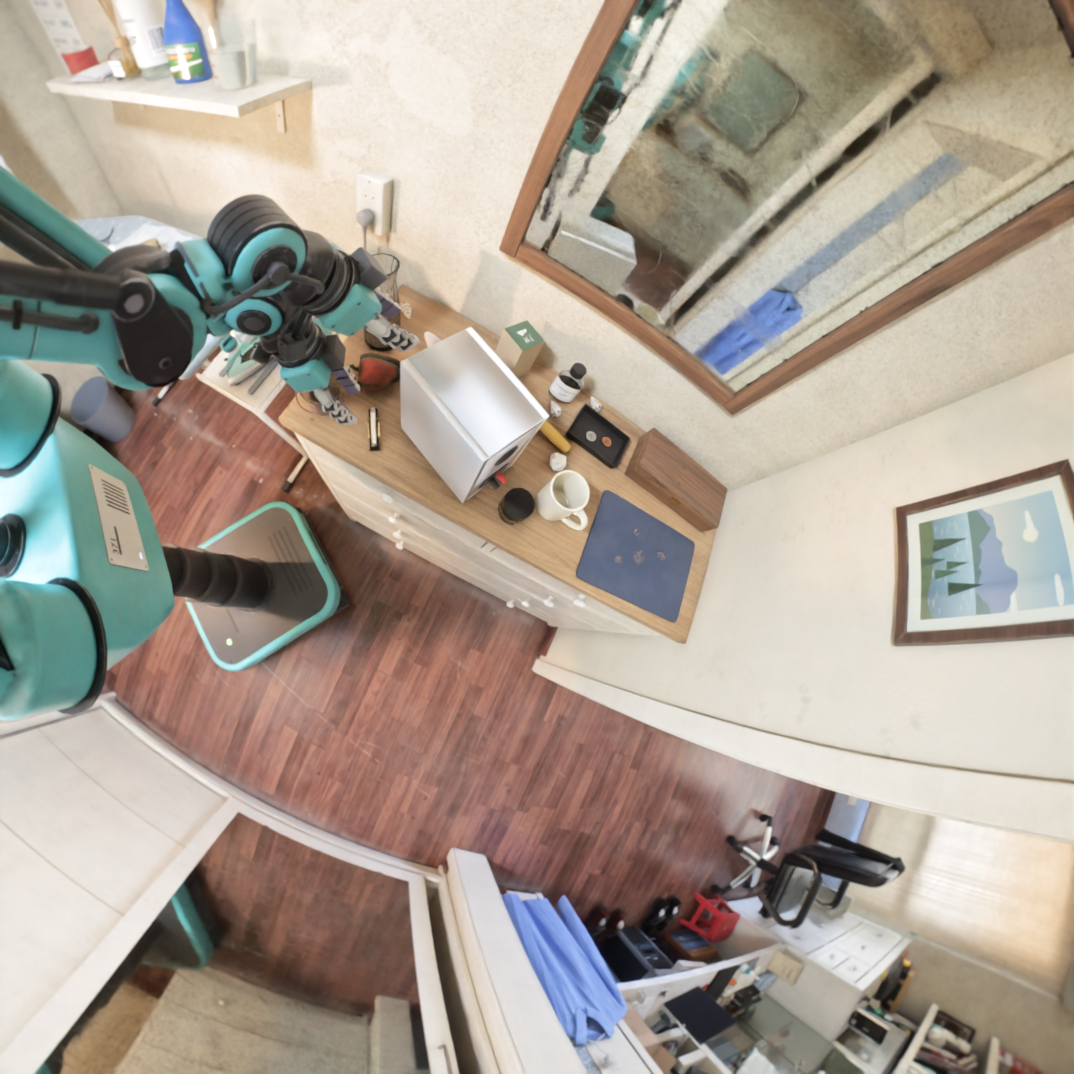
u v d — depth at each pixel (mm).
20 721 344
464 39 216
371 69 258
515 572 917
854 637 445
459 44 224
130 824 469
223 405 1246
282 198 522
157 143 313
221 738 1022
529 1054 346
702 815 1746
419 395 494
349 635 1320
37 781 294
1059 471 183
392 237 598
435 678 1413
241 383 584
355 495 928
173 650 1010
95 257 106
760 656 605
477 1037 420
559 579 737
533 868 1364
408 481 648
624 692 910
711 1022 635
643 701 823
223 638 942
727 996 858
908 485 443
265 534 1062
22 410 160
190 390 1182
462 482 599
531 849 1385
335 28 182
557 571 724
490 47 226
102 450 344
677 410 775
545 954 850
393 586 1423
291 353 292
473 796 1358
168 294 123
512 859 1343
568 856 1434
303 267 204
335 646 1290
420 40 217
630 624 916
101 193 389
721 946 1382
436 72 267
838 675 441
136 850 416
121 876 316
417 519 856
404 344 406
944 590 327
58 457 221
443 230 558
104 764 556
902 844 1414
